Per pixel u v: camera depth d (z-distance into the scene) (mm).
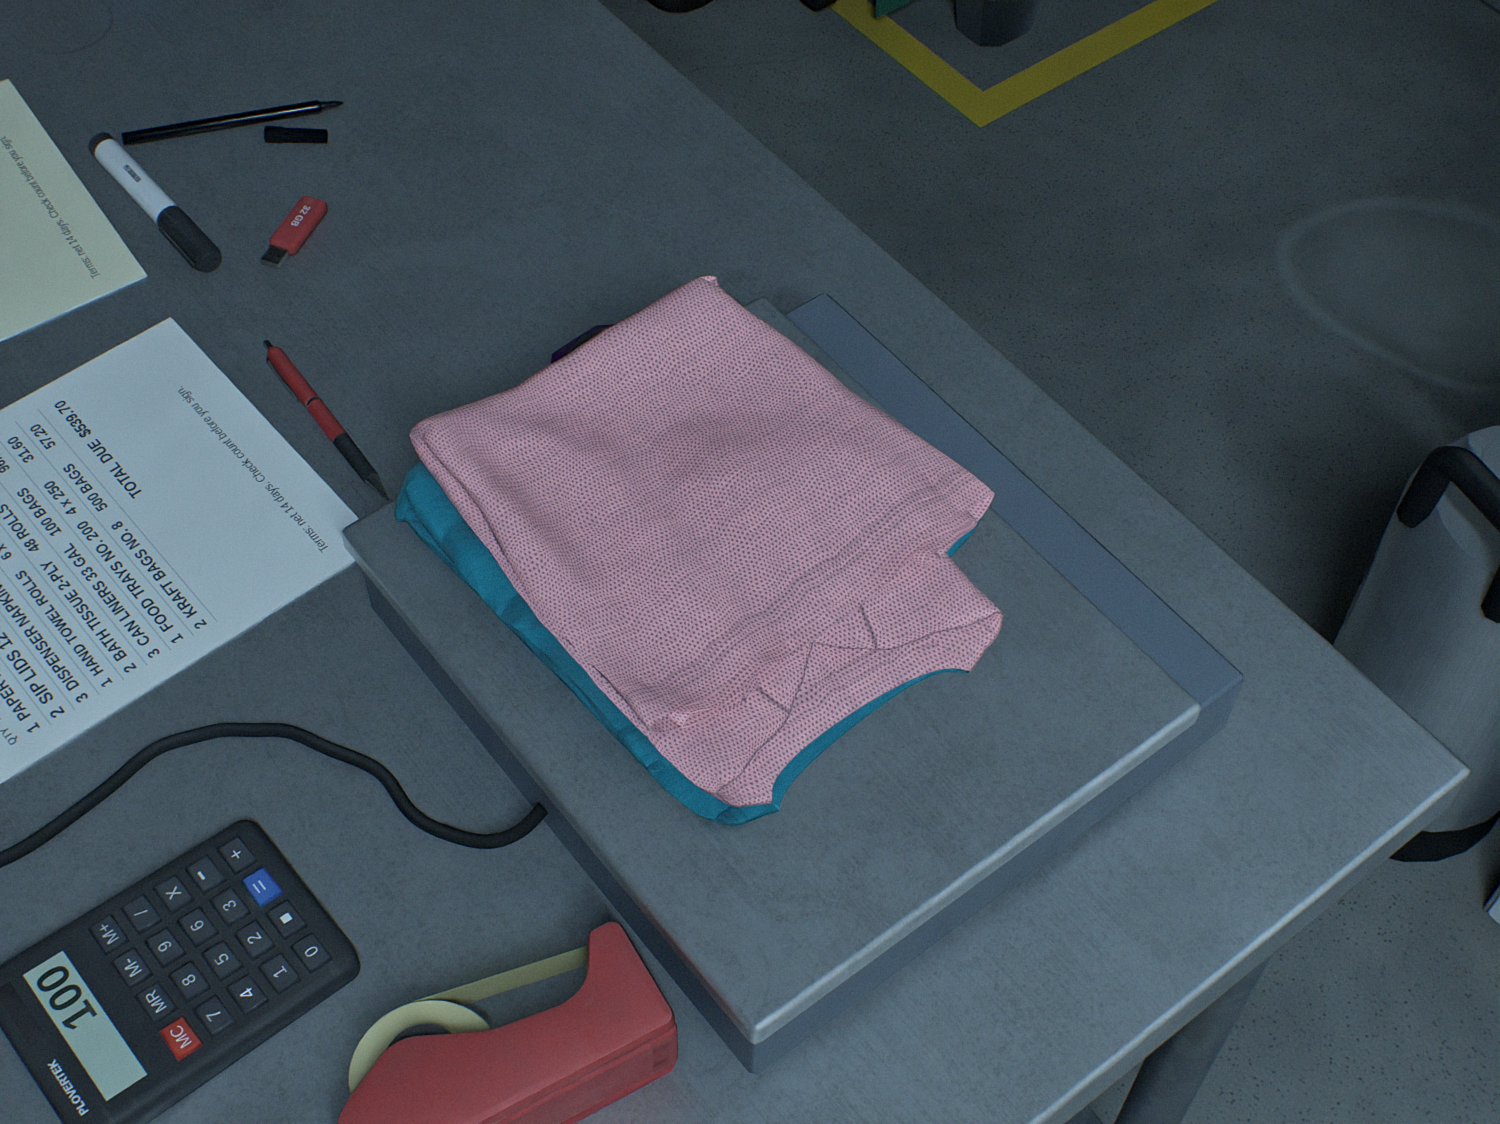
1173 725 901
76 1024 866
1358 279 2388
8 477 1072
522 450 957
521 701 902
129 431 1092
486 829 950
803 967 826
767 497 942
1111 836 954
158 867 934
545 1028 829
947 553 951
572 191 1214
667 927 837
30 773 963
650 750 869
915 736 894
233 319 1146
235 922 902
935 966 912
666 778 874
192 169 1221
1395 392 2279
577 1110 850
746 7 2674
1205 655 945
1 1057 876
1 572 1034
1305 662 1016
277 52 1288
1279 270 2394
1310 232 2435
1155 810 963
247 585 1031
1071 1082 879
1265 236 2429
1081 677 915
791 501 942
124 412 1100
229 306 1152
